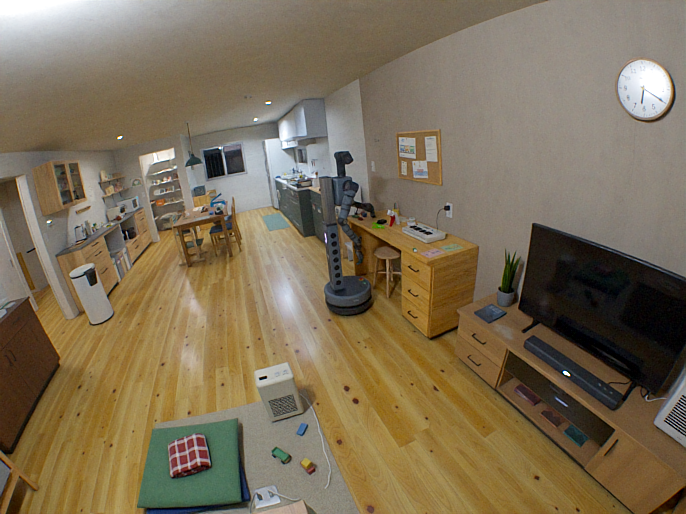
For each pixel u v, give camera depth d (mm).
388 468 1207
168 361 2105
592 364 1048
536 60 1107
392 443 1349
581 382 940
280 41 1600
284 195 5961
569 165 1150
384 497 1057
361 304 2569
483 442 1237
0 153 1613
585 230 1146
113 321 2730
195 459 1115
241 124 6152
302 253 4180
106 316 2738
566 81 1000
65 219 2967
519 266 1639
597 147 970
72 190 2798
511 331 1435
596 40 757
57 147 2599
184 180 5695
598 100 881
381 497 1059
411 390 1694
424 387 1700
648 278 748
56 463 1008
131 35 960
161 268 4211
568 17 824
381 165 3078
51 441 1150
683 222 639
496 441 1220
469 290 2085
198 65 1719
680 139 571
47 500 749
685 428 458
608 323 954
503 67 1324
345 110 3586
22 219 3465
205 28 1166
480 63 1467
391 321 2433
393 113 2581
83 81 1223
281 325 2538
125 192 5245
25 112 1170
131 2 699
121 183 5148
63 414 1406
